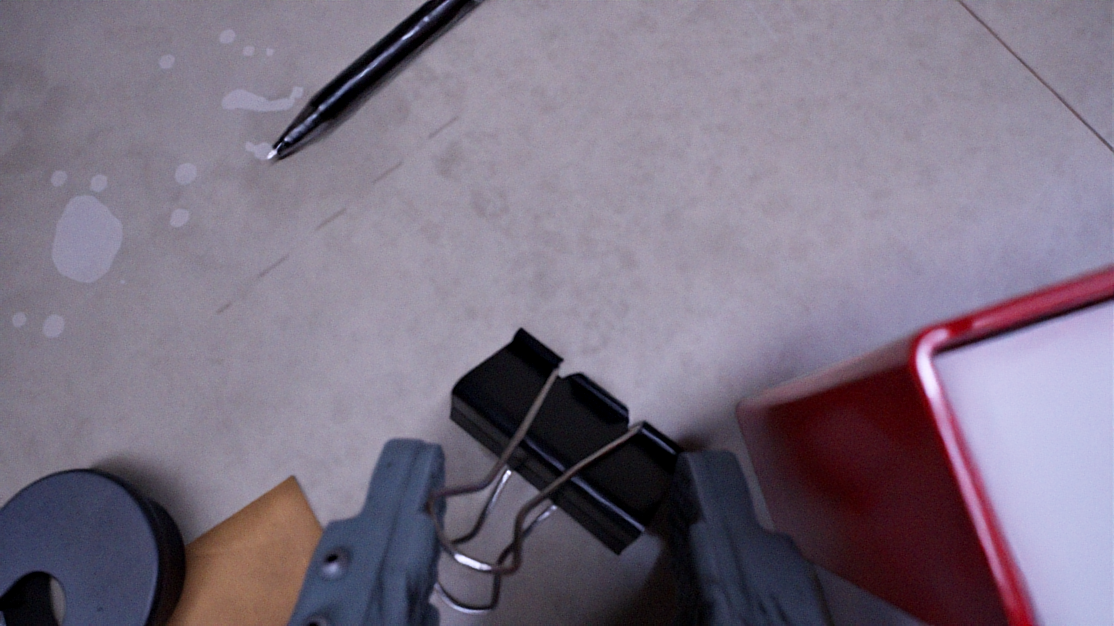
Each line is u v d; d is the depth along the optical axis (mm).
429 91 185
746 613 95
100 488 150
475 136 181
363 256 176
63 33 200
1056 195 165
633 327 166
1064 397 67
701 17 183
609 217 173
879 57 176
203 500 165
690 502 122
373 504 110
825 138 173
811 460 105
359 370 169
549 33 186
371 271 175
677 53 181
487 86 184
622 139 177
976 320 61
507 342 168
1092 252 161
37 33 200
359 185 180
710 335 164
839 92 175
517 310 169
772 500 144
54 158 190
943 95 173
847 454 87
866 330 161
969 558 62
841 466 91
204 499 165
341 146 183
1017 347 69
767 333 163
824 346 161
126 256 182
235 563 161
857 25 179
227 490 165
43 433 173
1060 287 59
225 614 159
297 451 166
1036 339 69
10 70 198
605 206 173
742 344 163
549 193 175
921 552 73
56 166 190
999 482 66
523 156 178
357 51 190
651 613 152
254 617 158
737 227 169
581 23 186
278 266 177
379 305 173
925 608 76
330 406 168
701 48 181
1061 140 168
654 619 151
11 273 183
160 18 198
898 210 167
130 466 169
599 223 173
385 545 102
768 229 169
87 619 143
